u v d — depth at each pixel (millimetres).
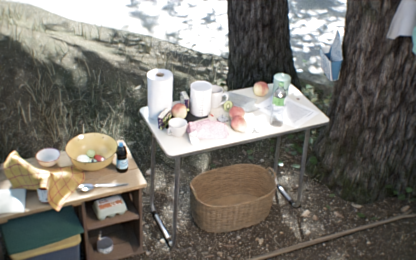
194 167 3716
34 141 3574
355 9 3128
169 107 2927
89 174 2808
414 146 3469
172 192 3540
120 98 3961
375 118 3318
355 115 3363
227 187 3492
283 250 3134
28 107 3662
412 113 3334
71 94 3829
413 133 3403
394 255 3184
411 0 2860
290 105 3128
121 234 3189
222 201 3469
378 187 3518
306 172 3726
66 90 3833
